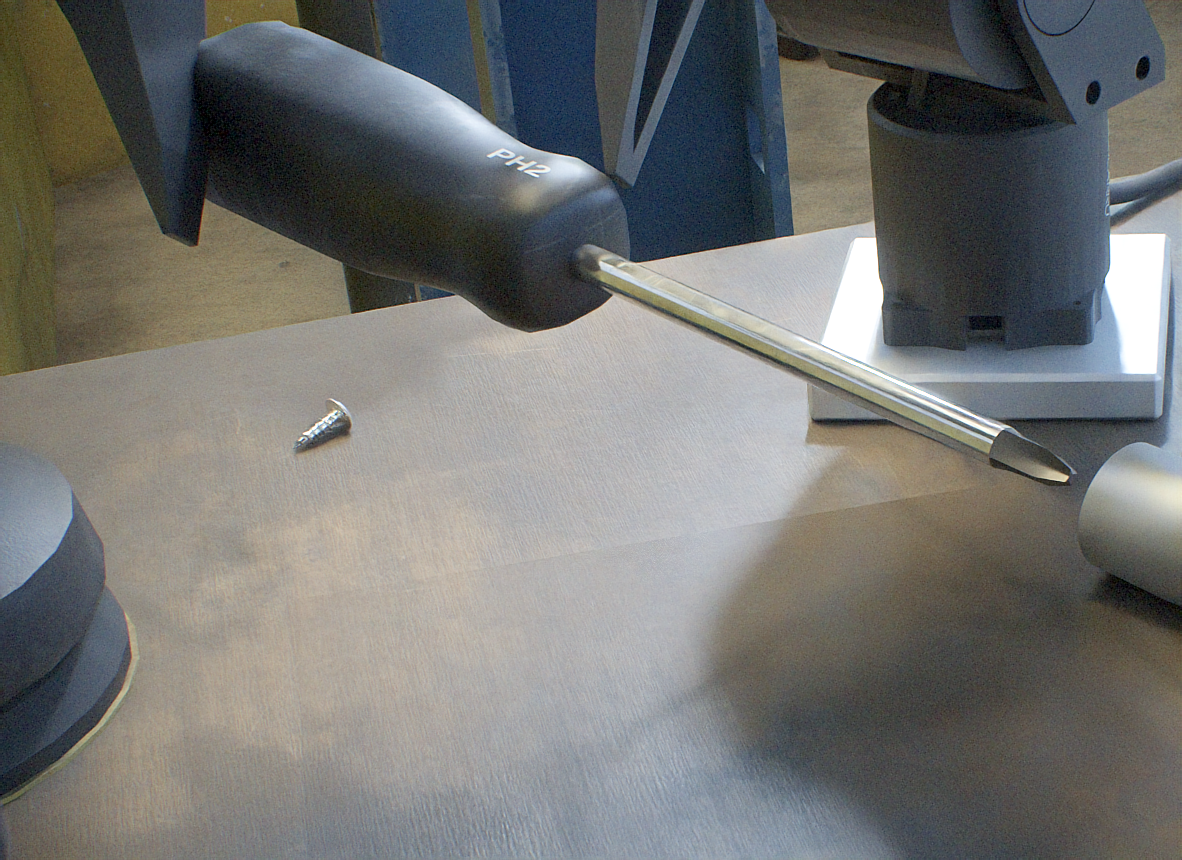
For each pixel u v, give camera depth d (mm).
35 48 3280
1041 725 535
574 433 670
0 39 2981
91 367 732
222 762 549
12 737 546
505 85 1050
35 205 3016
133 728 564
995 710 541
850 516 619
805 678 558
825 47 640
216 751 553
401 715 559
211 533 639
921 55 608
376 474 659
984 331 660
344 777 540
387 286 2454
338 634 591
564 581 604
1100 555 570
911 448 647
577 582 603
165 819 532
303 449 675
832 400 658
